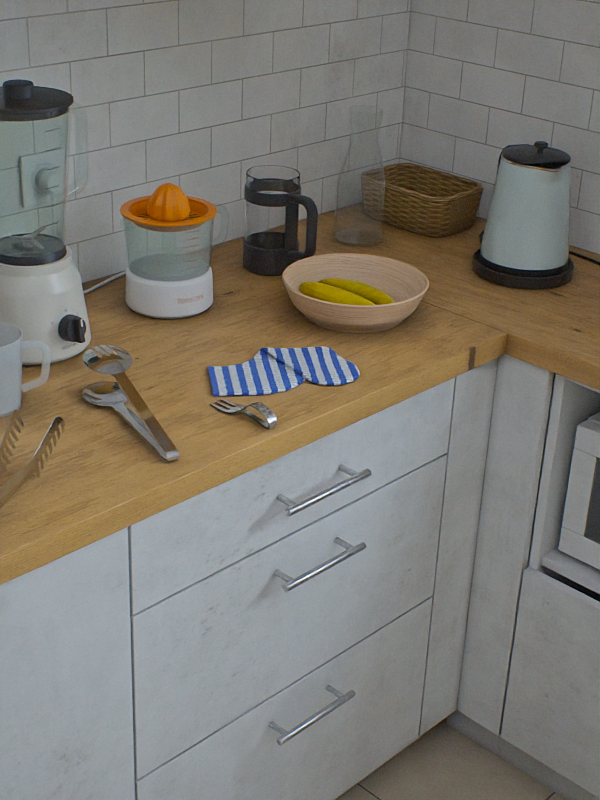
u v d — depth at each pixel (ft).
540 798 7.715
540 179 7.038
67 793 5.466
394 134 8.614
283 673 6.360
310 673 6.548
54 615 5.037
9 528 4.799
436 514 6.914
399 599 6.937
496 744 8.009
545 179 7.029
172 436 5.505
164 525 5.330
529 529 7.060
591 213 7.786
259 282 7.194
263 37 7.440
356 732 7.092
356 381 6.071
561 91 7.681
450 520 7.046
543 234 7.156
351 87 8.141
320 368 6.145
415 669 7.339
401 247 7.816
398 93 8.498
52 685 5.167
